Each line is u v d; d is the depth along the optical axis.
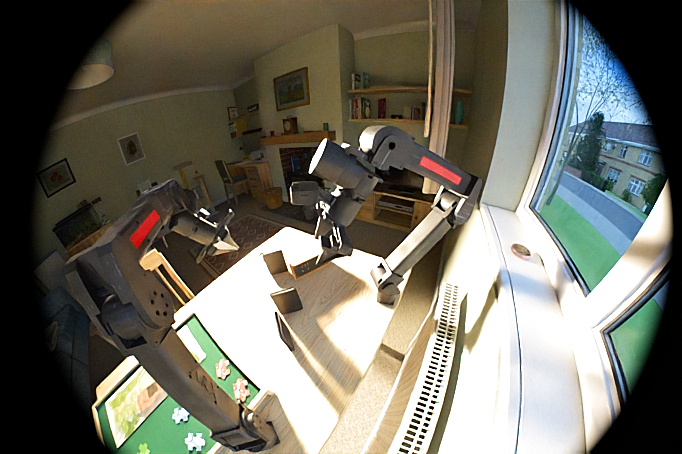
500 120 0.482
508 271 0.359
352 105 1.725
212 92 2.281
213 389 0.167
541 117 0.384
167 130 1.892
